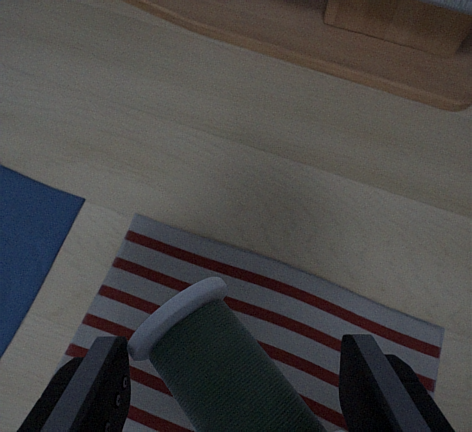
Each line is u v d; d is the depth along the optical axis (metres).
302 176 0.342
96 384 0.089
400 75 0.361
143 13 0.402
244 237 0.323
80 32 0.393
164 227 0.324
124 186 0.337
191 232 0.324
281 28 0.379
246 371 0.099
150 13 0.400
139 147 0.350
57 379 0.097
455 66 0.365
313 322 0.300
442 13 0.331
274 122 0.360
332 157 0.348
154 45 0.388
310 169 0.344
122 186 0.337
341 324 0.299
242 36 0.376
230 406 0.095
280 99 0.368
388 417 0.079
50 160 0.345
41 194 0.332
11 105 0.363
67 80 0.373
